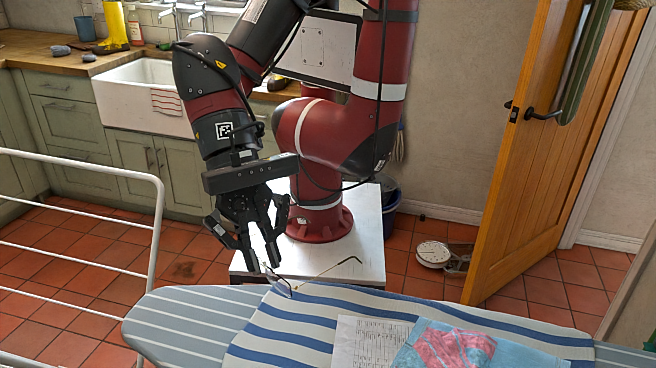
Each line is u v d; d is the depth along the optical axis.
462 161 2.509
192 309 0.880
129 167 2.451
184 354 0.788
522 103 1.506
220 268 2.270
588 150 2.114
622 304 1.543
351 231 1.173
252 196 0.621
